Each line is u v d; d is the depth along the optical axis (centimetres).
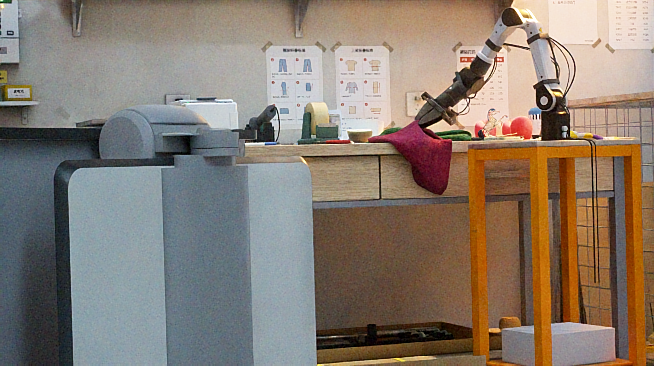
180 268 116.4
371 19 513.6
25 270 116.9
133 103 483.5
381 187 437.7
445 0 523.8
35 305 117.9
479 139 496.4
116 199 111.4
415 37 519.7
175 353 116.3
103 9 479.8
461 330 492.9
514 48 533.7
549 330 409.0
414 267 520.0
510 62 533.2
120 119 119.4
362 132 442.4
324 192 431.2
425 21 521.0
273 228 129.8
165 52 487.3
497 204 531.6
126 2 482.5
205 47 492.2
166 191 116.0
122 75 482.2
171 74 488.1
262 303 128.1
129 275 112.6
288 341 131.6
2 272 114.7
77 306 107.4
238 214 122.4
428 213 521.8
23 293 116.7
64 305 106.8
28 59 471.3
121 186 111.9
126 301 112.2
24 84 470.9
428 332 493.9
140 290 113.7
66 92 475.7
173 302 116.2
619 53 549.4
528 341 423.2
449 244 524.8
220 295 120.0
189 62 490.3
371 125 489.2
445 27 523.8
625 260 467.6
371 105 513.7
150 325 114.7
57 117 474.7
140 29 484.3
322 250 507.5
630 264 426.5
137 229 113.5
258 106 499.0
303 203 134.1
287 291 131.6
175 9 488.5
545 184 408.3
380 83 514.9
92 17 478.6
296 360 132.7
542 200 407.7
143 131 118.4
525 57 535.3
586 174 462.6
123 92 482.3
